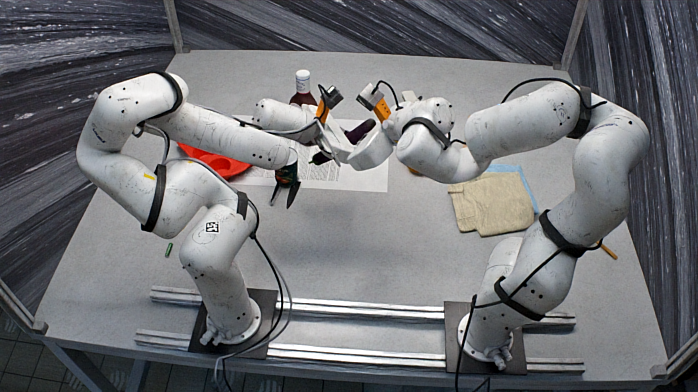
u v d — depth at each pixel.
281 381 1.934
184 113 0.992
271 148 1.061
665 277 1.148
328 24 1.889
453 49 1.927
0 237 1.039
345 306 1.180
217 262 0.905
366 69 1.893
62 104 1.256
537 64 1.937
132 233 1.358
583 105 0.743
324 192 1.463
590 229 0.718
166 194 0.887
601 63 1.587
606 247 1.311
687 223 1.066
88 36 1.343
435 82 1.838
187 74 1.884
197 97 1.781
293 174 1.435
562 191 1.469
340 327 1.173
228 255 0.926
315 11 1.852
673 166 1.139
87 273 1.265
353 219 1.395
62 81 1.244
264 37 1.949
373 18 1.857
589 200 0.678
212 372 1.953
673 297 1.103
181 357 1.123
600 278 1.258
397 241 1.344
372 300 1.222
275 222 1.387
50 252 1.244
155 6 1.755
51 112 1.209
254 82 1.838
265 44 1.972
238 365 1.122
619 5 1.434
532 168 1.534
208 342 1.103
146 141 1.620
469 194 1.425
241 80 1.849
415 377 1.095
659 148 1.210
